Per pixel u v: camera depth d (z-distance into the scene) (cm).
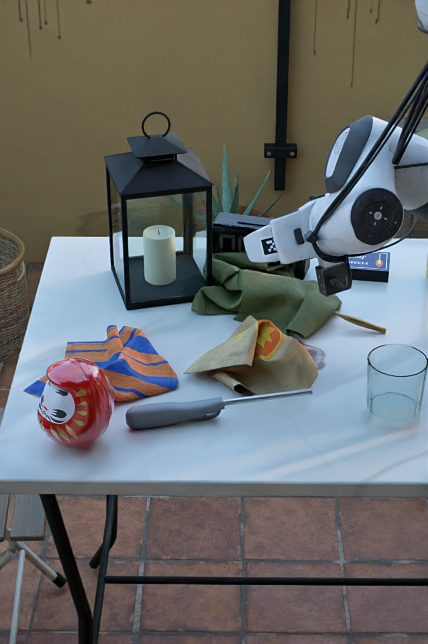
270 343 178.0
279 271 199.7
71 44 328.4
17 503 198.9
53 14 324.2
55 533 171.9
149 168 187.1
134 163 189.1
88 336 188.4
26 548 241.0
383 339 187.5
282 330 189.5
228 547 257.4
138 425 166.9
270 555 255.2
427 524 263.3
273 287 191.0
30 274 357.0
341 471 160.2
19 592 230.4
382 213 154.8
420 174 159.4
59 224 356.5
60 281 202.9
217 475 159.5
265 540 259.1
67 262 208.4
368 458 162.5
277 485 158.6
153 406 167.1
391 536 260.2
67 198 352.2
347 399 174.0
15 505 198.5
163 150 186.4
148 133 341.4
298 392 170.5
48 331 189.6
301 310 188.7
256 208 341.4
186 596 245.1
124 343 186.0
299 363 175.6
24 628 237.6
